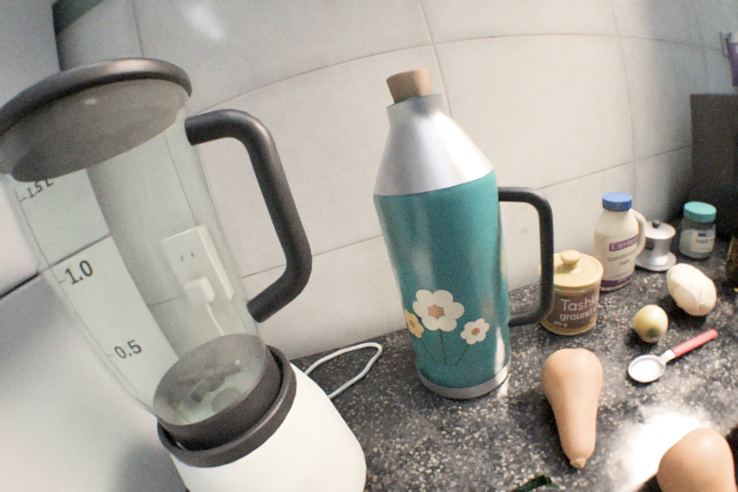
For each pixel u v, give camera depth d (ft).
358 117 1.248
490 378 1.004
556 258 1.252
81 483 0.547
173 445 0.524
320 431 0.678
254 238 1.371
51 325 0.697
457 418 0.971
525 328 1.283
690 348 0.741
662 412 0.634
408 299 0.968
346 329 1.598
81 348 0.805
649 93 1.331
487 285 0.862
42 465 0.446
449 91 1.249
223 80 1.114
